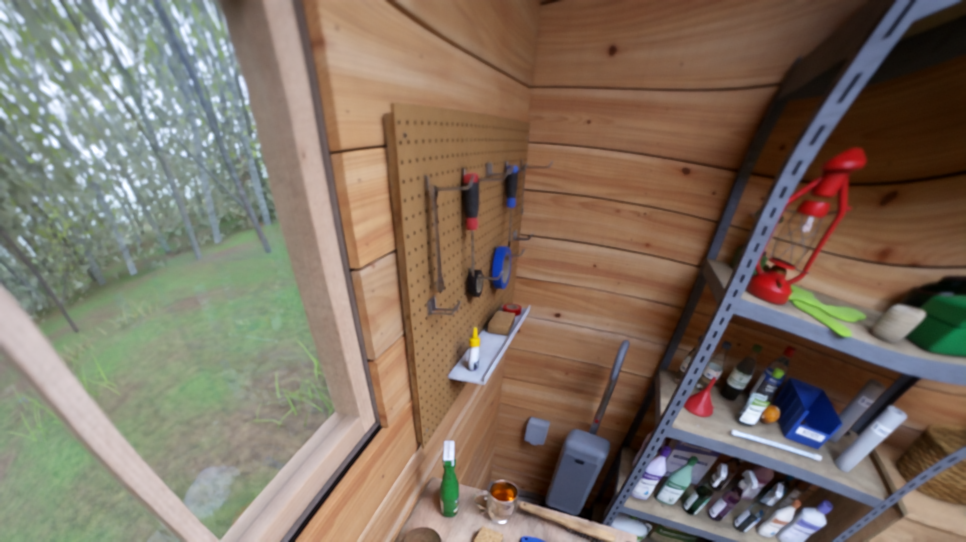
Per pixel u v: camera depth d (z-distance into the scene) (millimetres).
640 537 1608
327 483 595
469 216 599
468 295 790
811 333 671
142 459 299
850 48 418
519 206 925
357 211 393
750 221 783
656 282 1045
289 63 242
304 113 281
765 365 1082
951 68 537
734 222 805
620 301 1145
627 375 1355
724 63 585
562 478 1608
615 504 1412
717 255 894
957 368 572
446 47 386
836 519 1176
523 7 540
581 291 1172
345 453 620
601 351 1321
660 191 830
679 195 817
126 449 279
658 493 1395
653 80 636
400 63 329
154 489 319
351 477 620
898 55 534
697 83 615
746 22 551
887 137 585
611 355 1317
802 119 600
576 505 1694
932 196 615
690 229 877
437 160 461
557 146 836
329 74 260
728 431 1041
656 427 1090
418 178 439
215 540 416
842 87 409
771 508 1382
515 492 885
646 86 648
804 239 570
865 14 419
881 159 603
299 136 291
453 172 519
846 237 702
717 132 663
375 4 270
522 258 1156
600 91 686
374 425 683
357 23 261
